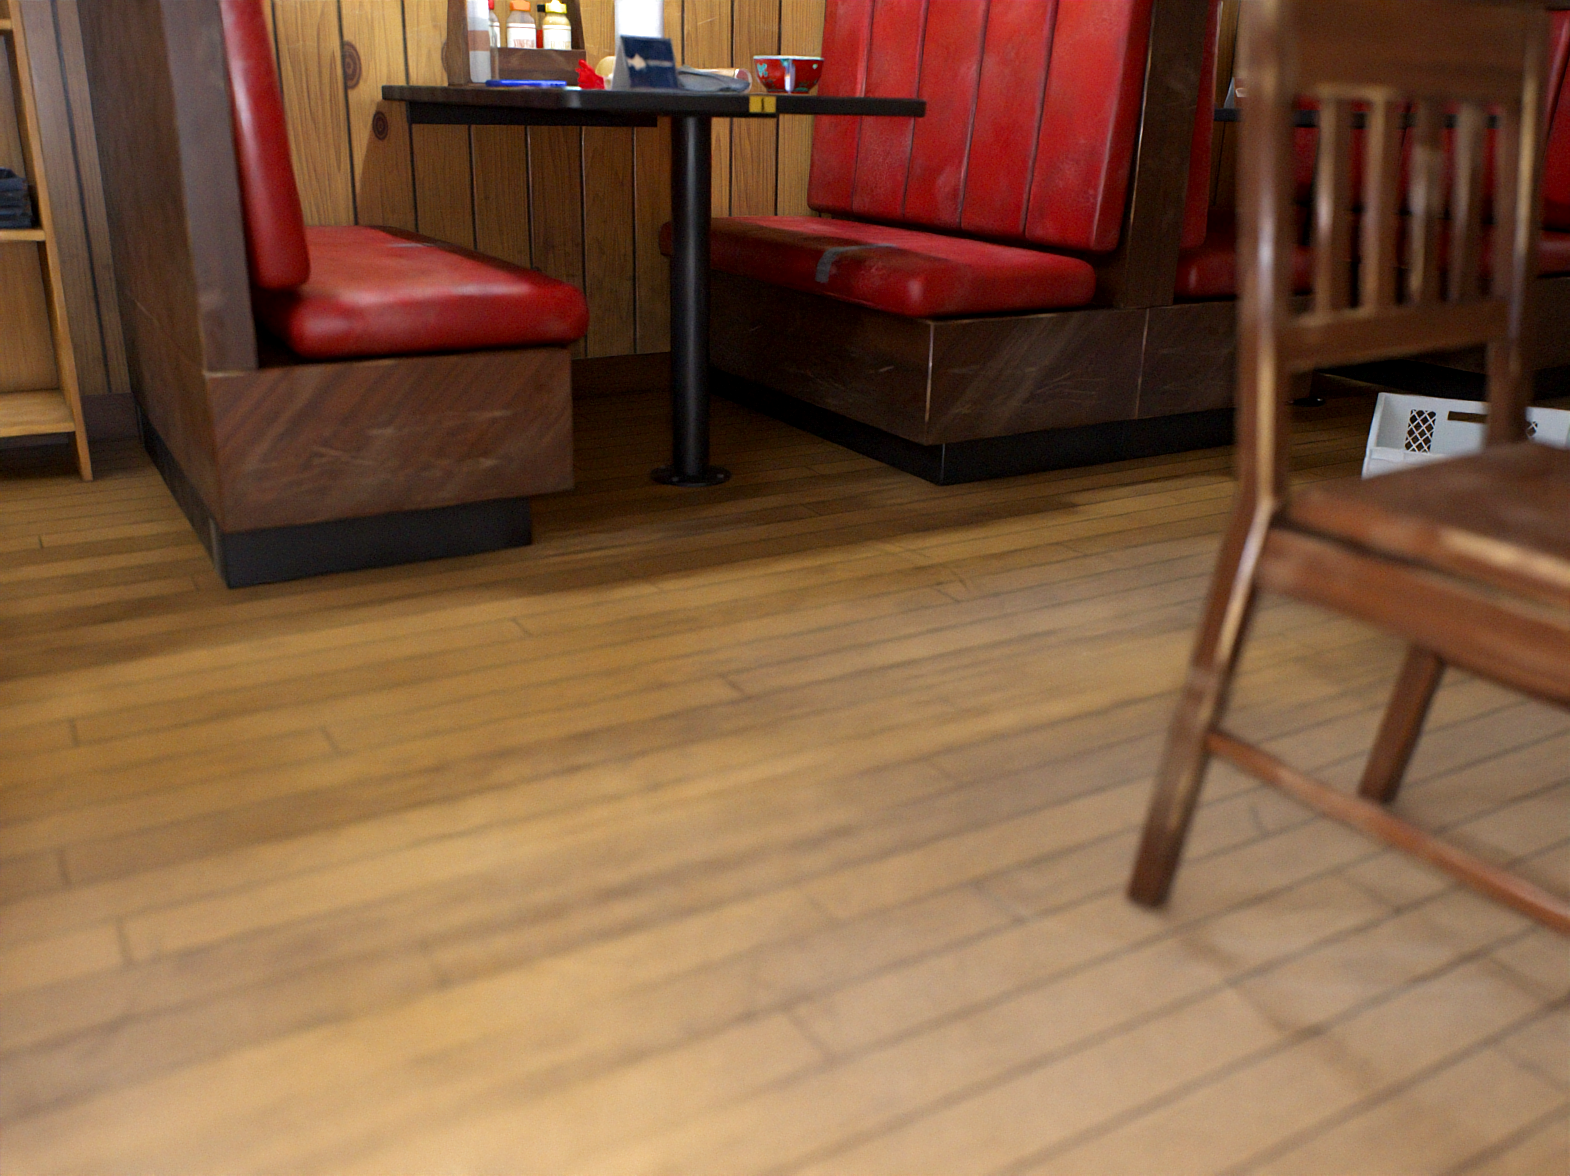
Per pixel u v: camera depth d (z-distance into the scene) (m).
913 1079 1.102
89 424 2.968
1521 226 1.310
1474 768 1.654
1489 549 1.005
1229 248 3.084
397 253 2.527
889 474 2.886
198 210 1.913
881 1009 1.186
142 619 2.000
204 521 2.247
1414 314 1.235
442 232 3.240
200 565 2.230
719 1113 1.059
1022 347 2.759
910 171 3.276
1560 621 0.964
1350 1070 1.126
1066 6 2.791
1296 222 4.014
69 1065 1.092
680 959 1.247
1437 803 1.567
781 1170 1.005
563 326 2.249
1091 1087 1.098
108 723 1.674
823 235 3.093
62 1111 1.043
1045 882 1.386
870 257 2.741
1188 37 2.734
